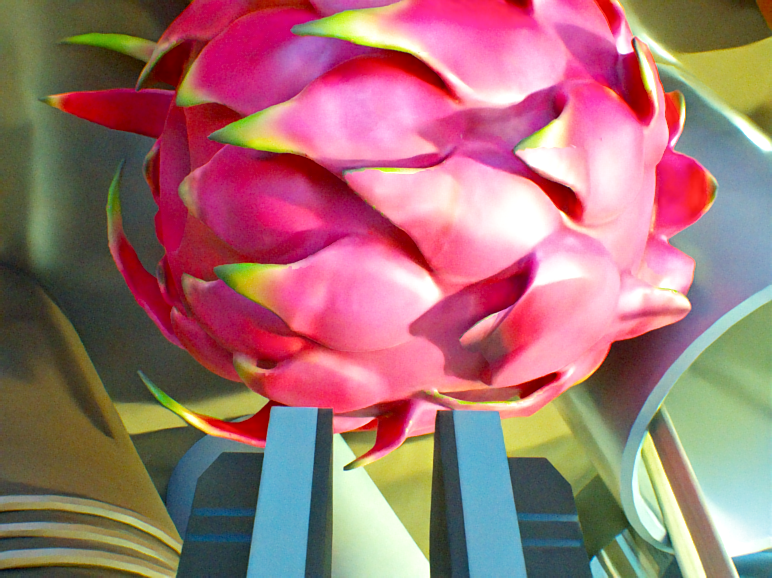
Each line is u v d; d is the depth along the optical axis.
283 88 0.184
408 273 0.183
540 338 0.195
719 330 0.231
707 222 0.247
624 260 0.205
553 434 0.377
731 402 0.309
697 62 0.313
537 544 0.121
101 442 0.229
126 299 0.295
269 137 0.175
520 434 0.372
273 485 0.121
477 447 0.128
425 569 0.294
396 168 0.175
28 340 0.249
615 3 0.216
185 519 0.314
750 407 0.306
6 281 0.270
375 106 0.178
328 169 0.176
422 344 0.192
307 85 0.177
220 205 0.185
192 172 0.188
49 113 0.261
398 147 0.178
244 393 0.325
